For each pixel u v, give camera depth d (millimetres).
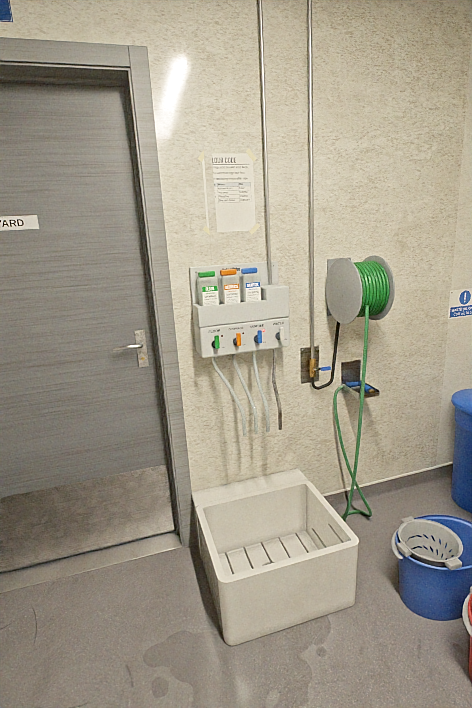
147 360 1748
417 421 2141
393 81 1651
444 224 1891
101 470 1816
